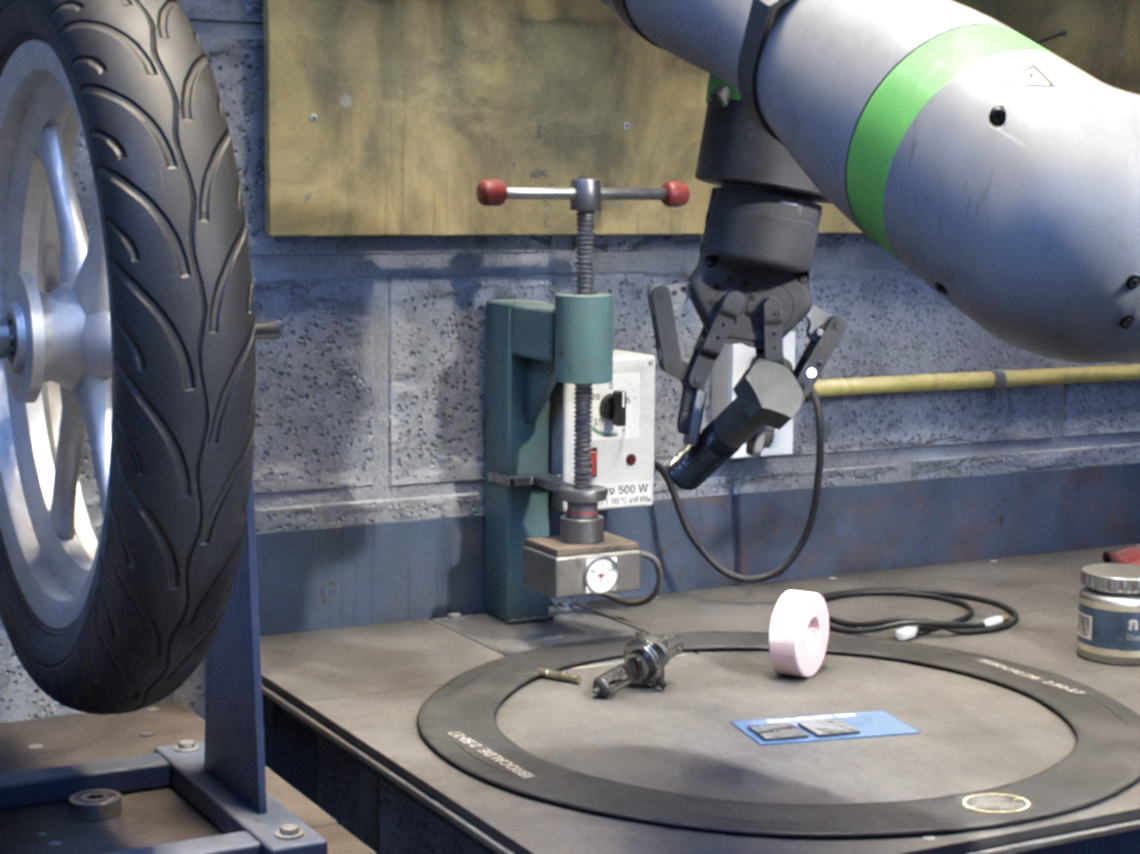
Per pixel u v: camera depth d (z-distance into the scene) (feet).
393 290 5.775
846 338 6.574
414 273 5.809
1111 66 6.844
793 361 6.318
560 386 5.792
